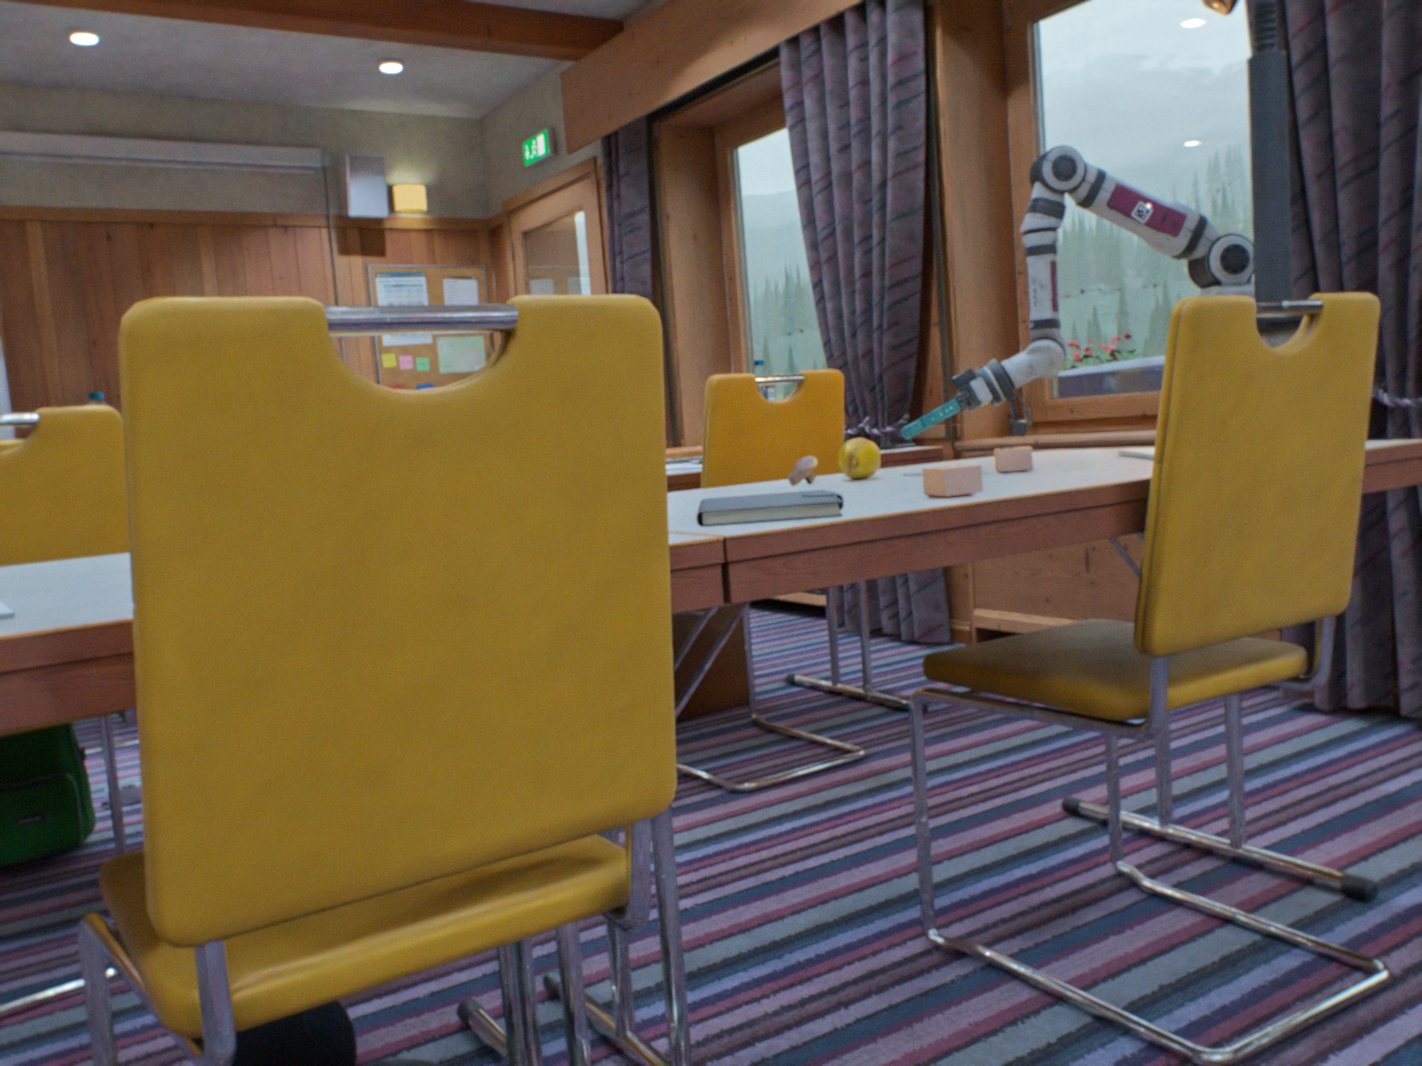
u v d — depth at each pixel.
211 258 6.514
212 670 0.799
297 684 0.833
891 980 1.797
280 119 6.680
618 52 5.460
